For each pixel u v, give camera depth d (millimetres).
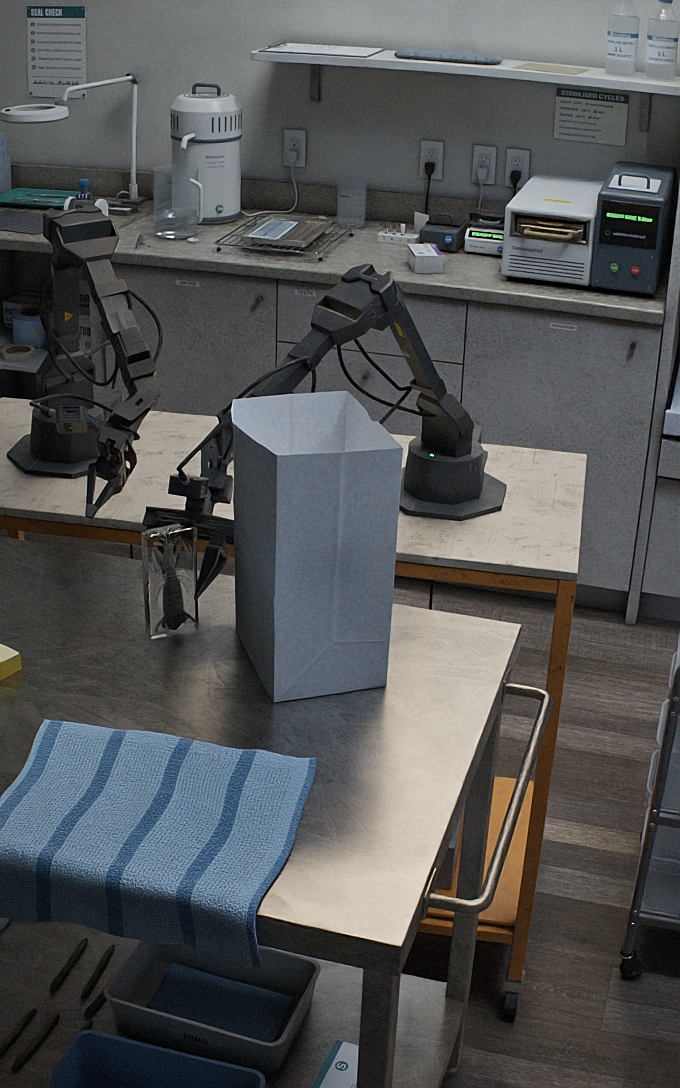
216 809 1566
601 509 3679
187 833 1525
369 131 4053
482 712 1770
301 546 1692
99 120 4281
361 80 3992
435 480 2219
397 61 3693
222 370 3832
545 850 2910
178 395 3905
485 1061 2361
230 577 2081
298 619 1737
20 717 1725
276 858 1488
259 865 1478
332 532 1693
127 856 1483
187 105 3890
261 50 3801
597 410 3566
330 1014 2200
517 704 3427
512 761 3206
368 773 1645
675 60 3573
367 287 2012
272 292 3690
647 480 3610
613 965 2588
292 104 4084
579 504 2269
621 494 3644
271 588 1717
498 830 2625
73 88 3997
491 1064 2355
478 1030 2431
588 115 3841
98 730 1697
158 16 4079
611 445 3595
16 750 1660
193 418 2562
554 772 3169
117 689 1793
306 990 2136
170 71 4145
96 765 1634
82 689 1790
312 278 3618
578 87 3819
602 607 3878
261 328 3744
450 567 2092
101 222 2150
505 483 2336
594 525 3705
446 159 4023
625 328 3451
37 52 4236
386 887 1458
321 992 2246
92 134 4308
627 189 3412
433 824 1559
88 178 4356
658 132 3807
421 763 1666
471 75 3893
